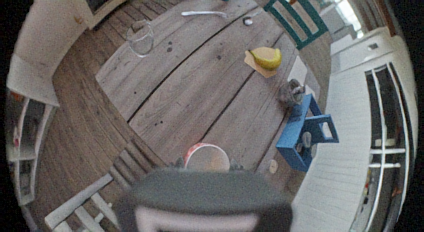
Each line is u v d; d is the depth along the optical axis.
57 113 0.644
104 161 0.812
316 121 0.282
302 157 0.357
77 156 0.714
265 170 0.345
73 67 0.741
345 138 1.062
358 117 0.942
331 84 1.820
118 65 0.263
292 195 1.306
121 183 0.477
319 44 2.025
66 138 0.679
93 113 0.816
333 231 0.538
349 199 0.595
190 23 0.329
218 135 0.318
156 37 0.297
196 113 0.308
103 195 0.762
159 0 1.077
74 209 0.169
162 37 0.302
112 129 0.865
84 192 0.258
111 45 0.901
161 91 0.290
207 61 0.329
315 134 0.315
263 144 0.352
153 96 0.284
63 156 0.639
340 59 1.798
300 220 1.008
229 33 0.361
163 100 0.290
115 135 0.869
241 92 0.348
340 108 1.372
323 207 0.856
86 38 0.796
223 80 0.336
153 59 0.291
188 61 0.315
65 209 0.133
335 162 1.056
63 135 0.666
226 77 0.340
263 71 0.377
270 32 0.419
